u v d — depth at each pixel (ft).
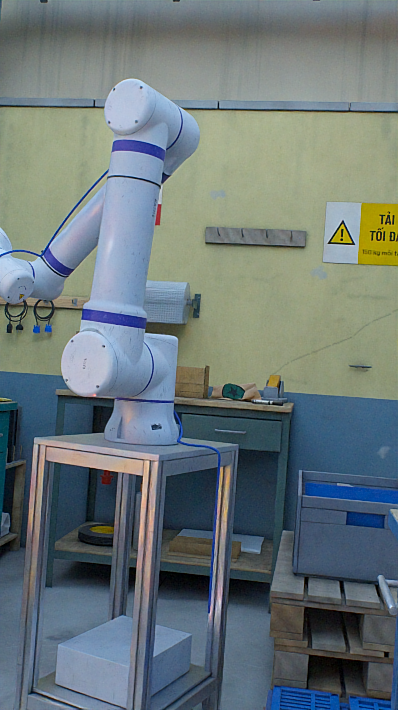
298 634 6.438
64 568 11.117
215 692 6.426
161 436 6.005
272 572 9.689
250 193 11.824
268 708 6.027
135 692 5.387
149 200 5.616
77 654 5.905
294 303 11.663
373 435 11.416
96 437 6.310
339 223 11.589
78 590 10.087
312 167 11.690
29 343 12.298
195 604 9.836
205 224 11.918
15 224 12.403
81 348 5.561
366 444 11.427
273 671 6.751
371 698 6.379
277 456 11.626
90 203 6.373
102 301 5.581
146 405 6.023
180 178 12.004
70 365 5.606
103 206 5.712
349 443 11.466
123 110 5.524
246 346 11.755
